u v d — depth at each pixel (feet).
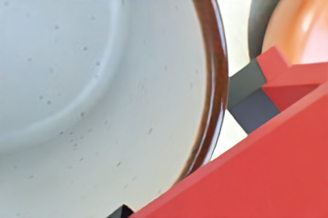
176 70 0.524
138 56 0.634
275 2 1.374
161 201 0.368
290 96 0.447
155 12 0.569
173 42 0.528
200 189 0.349
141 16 0.626
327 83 0.354
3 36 0.668
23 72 0.682
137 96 0.607
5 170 0.645
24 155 0.673
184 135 0.487
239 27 1.334
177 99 0.516
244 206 0.314
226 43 0.456
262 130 0.358
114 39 0.691
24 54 0.677
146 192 0.496
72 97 0.699
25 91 0.687
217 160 0.365
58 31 0.678
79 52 0.688
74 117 0.698
